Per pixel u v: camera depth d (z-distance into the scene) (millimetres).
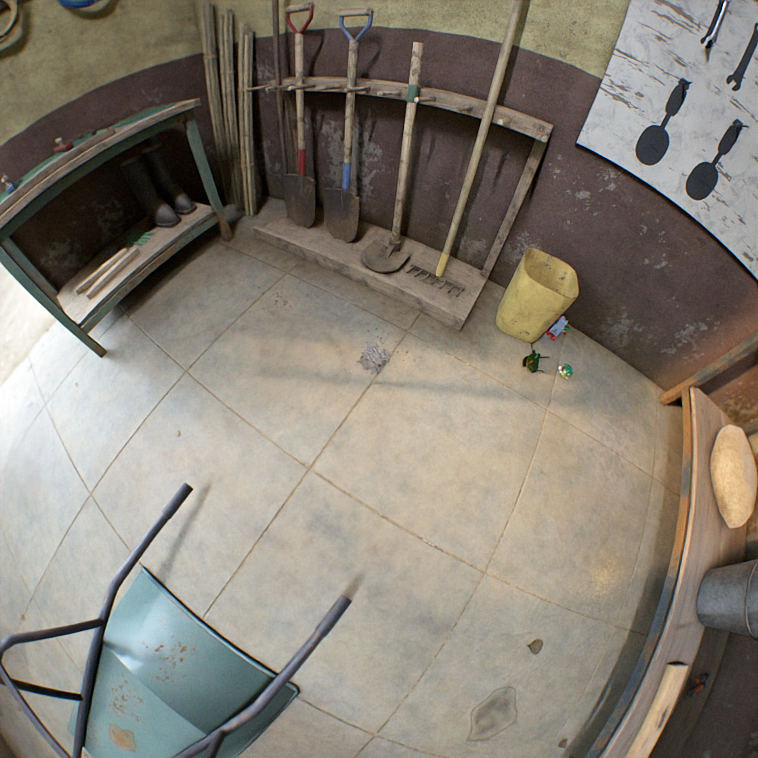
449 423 907
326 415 904
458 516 765
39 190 424
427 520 759
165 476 769
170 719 266
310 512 758
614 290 889
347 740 414
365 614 625
